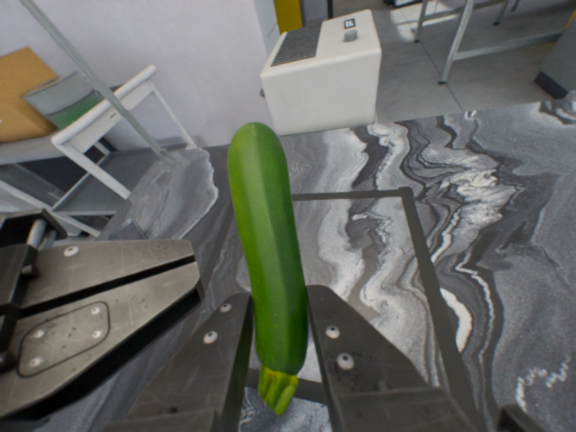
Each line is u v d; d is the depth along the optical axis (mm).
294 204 456
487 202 354
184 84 995
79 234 1688
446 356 252
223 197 528
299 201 458
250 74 910
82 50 941
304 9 3701
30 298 90
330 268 352
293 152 568
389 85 1980
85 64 524
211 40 828
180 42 851
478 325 262
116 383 326
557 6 2097
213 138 1240
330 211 422
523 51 1780
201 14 765
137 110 1162
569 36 1274
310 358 284
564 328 242
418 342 267
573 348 231
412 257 330
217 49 851
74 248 109
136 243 118
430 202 379
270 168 147
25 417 76
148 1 759
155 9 775
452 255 318
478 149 424
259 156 146
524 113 451
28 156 678
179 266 120
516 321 256
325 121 634
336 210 419
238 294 130
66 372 75
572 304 253
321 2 3593
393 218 378
